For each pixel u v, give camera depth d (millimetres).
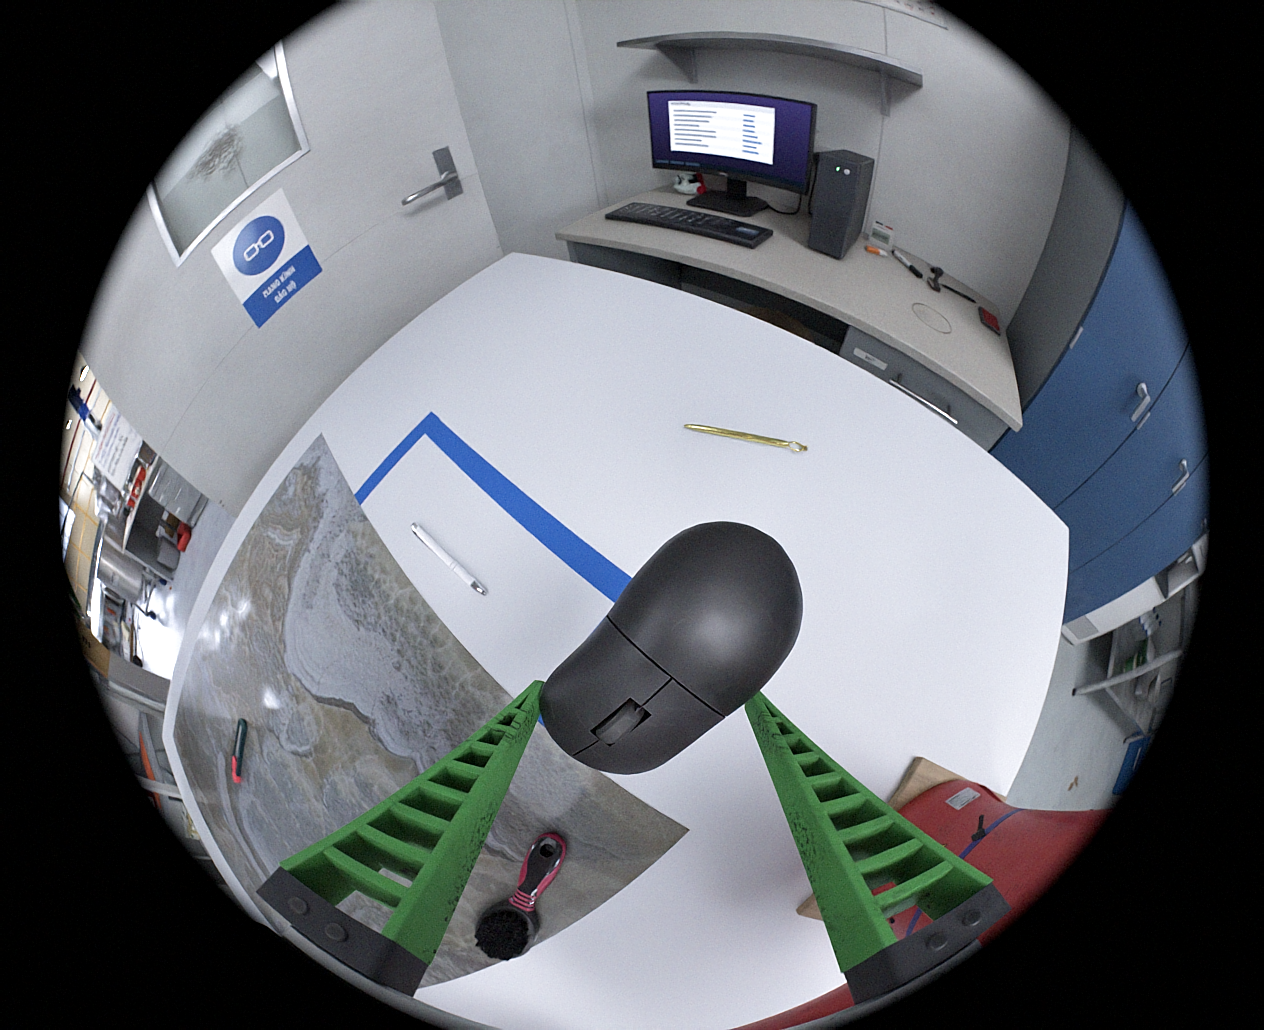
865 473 388
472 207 686
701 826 233
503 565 377
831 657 298
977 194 420
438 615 354
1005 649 253
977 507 345
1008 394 455
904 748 235
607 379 492
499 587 365
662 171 1027
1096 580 438
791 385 462
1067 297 283
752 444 421
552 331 562
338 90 195
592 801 253
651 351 513
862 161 473
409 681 316
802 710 278
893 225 710
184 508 1376
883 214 704
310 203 373
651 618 109
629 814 245
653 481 409
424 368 564
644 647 107
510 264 728
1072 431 388
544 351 538
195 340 308
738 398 456
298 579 385
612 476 417
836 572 338
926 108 311
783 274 642
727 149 693
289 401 620
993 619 275
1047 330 391
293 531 427
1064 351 322
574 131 905
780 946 129
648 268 1205
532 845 219
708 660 105
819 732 265
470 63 438
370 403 543
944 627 288
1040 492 550
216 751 208
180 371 300
